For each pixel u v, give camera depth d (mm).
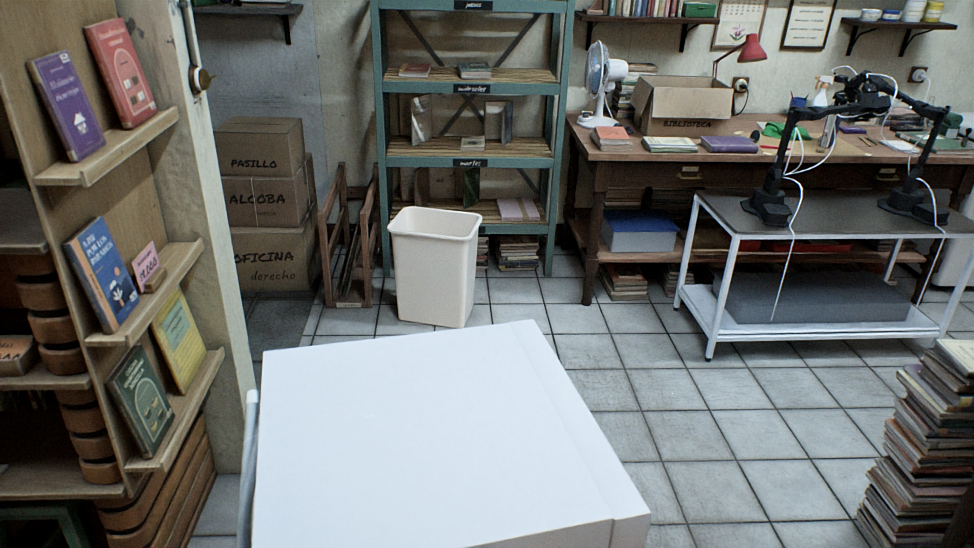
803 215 2825
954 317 3380
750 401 2728
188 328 1907
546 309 3334
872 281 3167
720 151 2999
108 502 1649
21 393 1869
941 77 3655
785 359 3004
